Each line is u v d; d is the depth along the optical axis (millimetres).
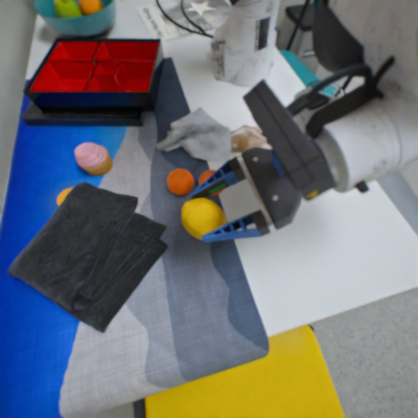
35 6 601
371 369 877
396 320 958
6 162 461
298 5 1426
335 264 350
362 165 190
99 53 512
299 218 387
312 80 1004
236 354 298
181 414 471
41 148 461
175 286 334
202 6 745
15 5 650
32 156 451
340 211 394
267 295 329
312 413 471
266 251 360
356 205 399
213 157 448
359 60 187
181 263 350
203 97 537
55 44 518
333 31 205
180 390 489
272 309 320
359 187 204
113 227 345
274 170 230
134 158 448
